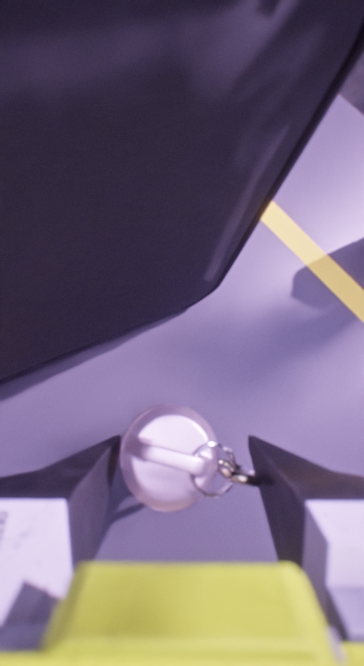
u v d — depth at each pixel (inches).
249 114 2.70
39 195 2.49
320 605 2.46
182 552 6.60
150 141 2.49
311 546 2.62
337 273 9.41
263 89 2.53
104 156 2.42
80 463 3.79
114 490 6.81
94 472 3.67
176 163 2.85
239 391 7.87
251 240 9.41
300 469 3.53
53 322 4.98
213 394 7.76
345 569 2.31
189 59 2.03
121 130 2.28
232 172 3.37
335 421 7.94
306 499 2.87
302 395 8.05
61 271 3.69
